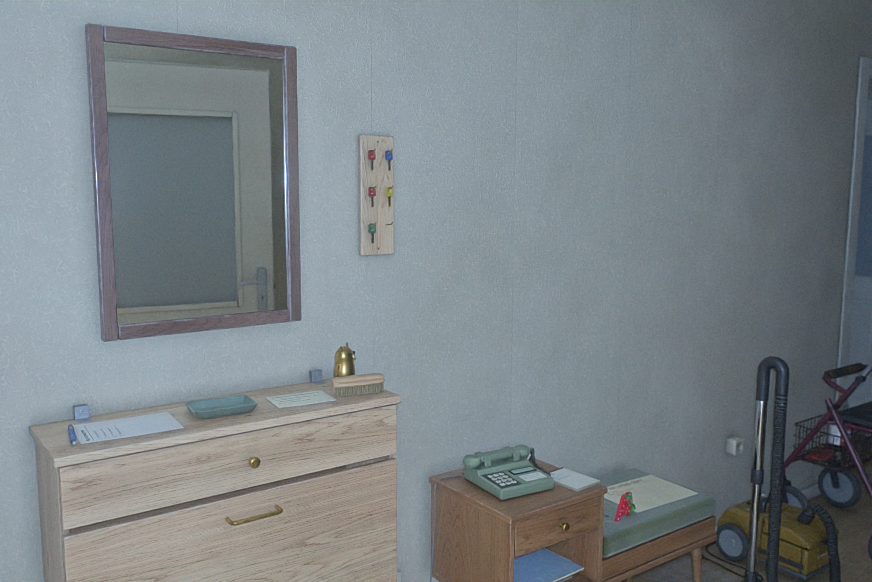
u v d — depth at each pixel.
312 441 1.903
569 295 2.738
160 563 1.715
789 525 3.065
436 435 2.461
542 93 2.563
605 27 2.698
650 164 2.912
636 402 3.014
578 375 2.809
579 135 2.682
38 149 1.724
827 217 3.683
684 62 2.961
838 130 3.656
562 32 2.585
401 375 2.357
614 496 2.692
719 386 3.323
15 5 1.669
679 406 3.175
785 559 3.047
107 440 1.671
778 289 3.506
